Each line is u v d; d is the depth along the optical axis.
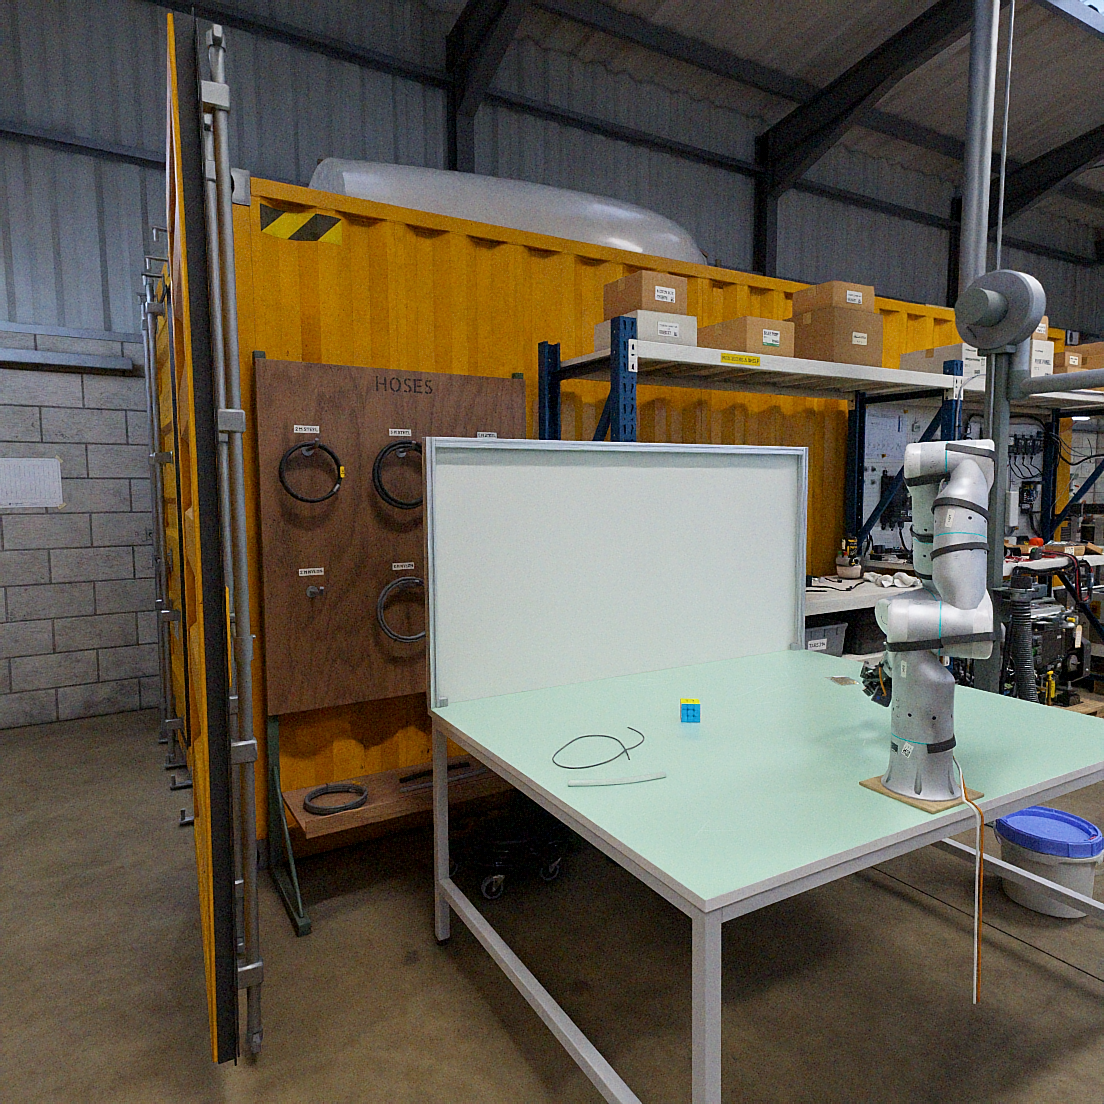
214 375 1.629
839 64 7.060
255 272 2.777
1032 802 1.785
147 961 2.374
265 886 2.800
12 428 4.608
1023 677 3.200
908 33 6.413
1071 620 4.476
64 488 4.758
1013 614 3.220
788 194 8.085
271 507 2.757
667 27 6.429
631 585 2.768
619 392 2.801
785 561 3.157
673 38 6.453
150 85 5.053
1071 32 6.954
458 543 2.416
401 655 3.049
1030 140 8.749
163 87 5.067
